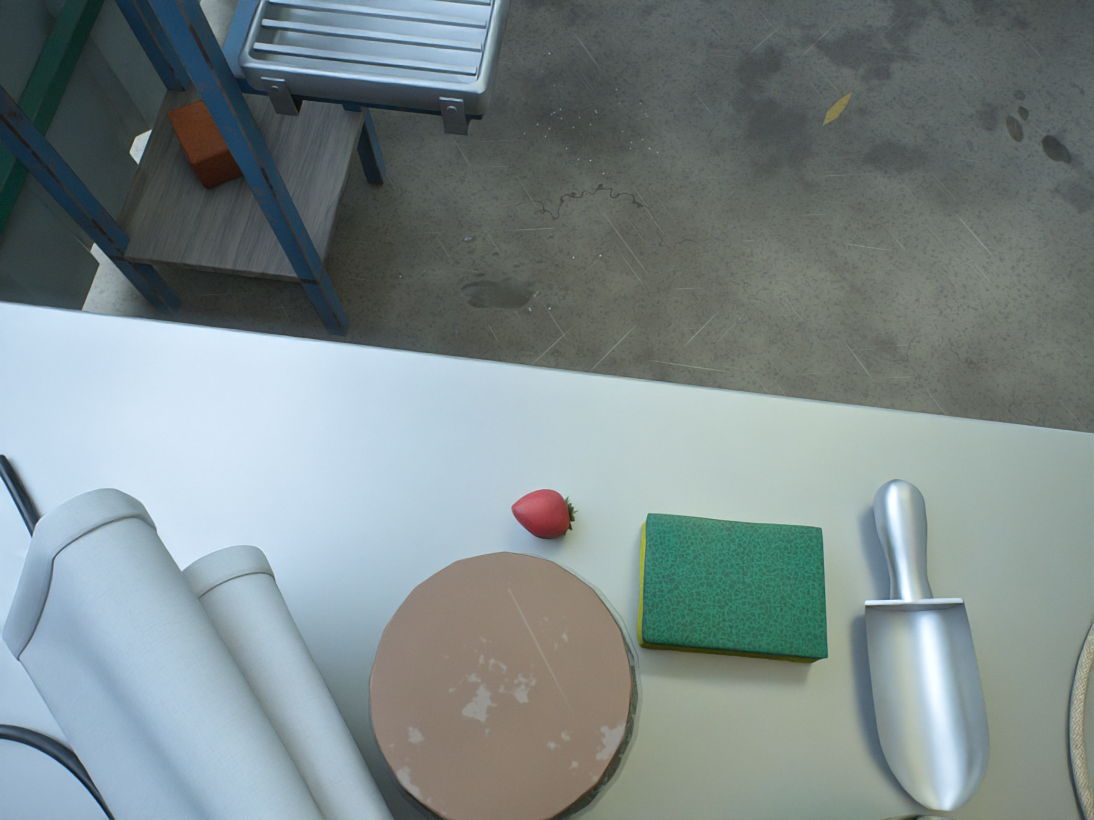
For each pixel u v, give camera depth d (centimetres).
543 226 140.5
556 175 144.4
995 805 34.9
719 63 153.9
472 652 25.9
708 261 138.0
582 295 135.5
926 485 40.1
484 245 139.0
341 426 41.1
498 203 142.2
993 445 40.9
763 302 135.1
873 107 150.1
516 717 25.2
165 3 73.1
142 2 114.7
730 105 150.2
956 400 128.7
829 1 159.6
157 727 24.8
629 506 39.6
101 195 129.8
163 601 25.7
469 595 26.5
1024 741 35.8
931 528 39.3
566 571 26.8
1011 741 35.8
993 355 131.6
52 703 29.7
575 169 144.9
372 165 138.6
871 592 38.2
